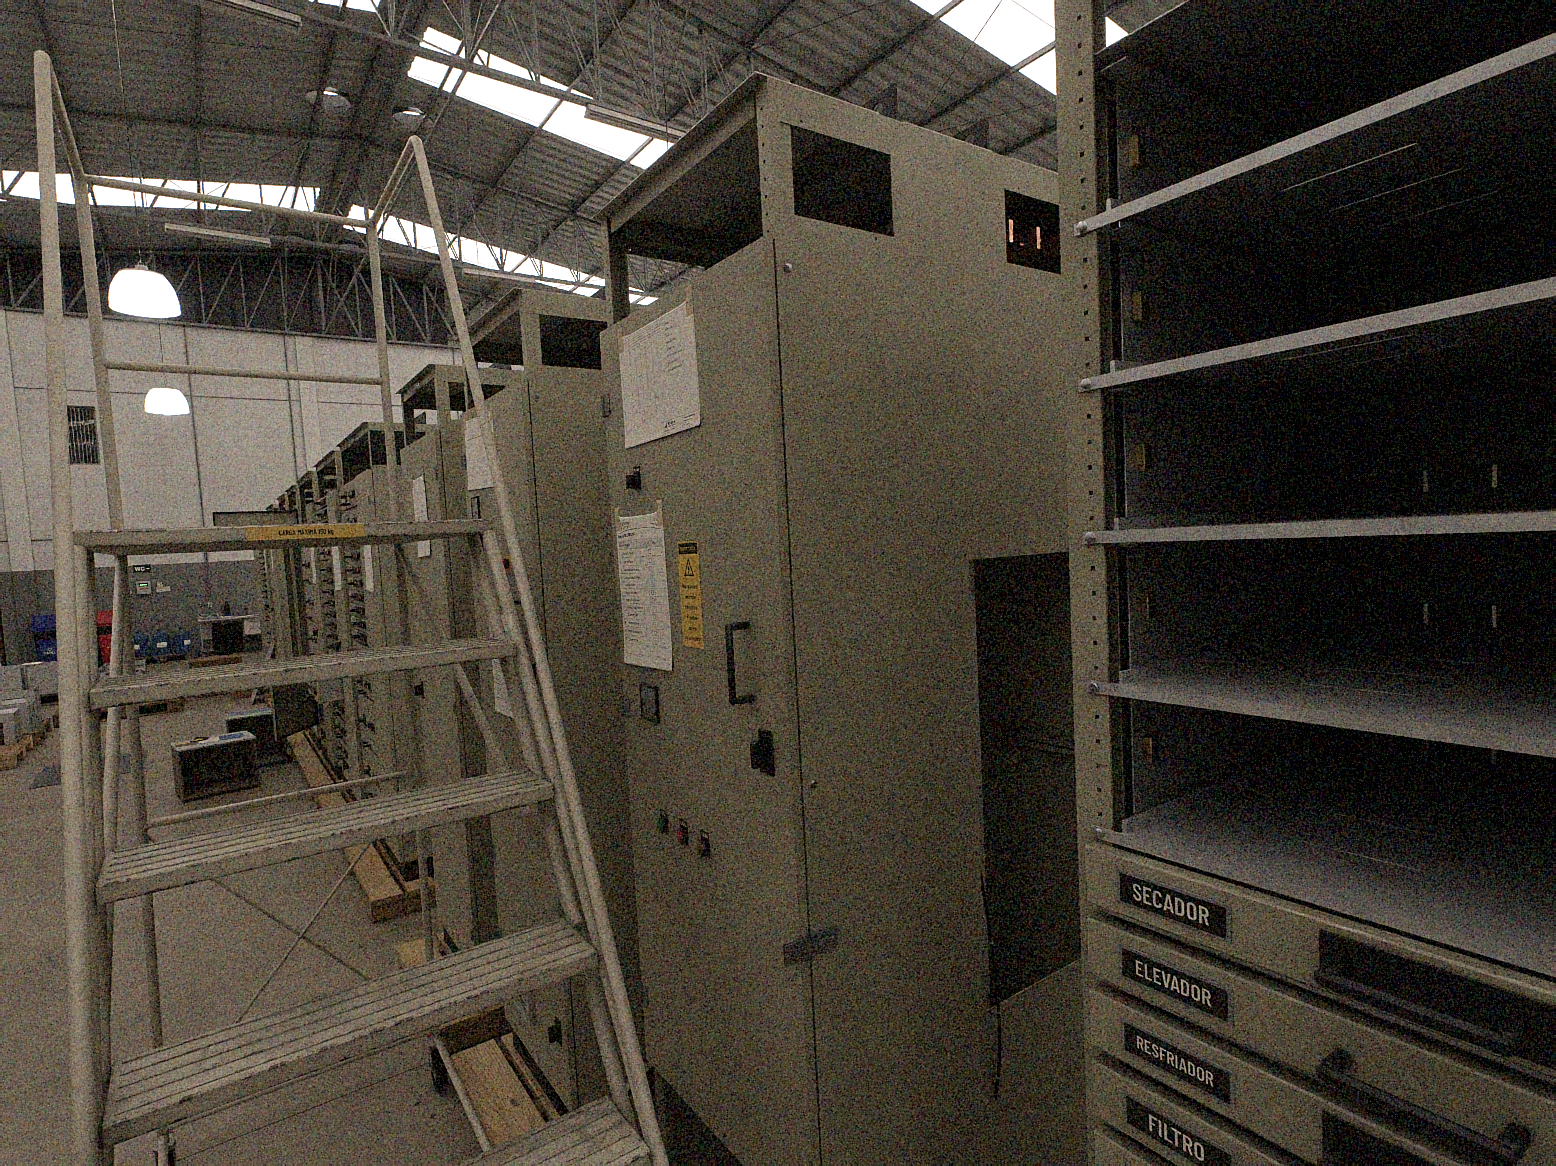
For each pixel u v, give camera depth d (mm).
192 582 16463
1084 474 817
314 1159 2426
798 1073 1292
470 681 2953
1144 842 793
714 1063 1522
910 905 1392
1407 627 947
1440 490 963
